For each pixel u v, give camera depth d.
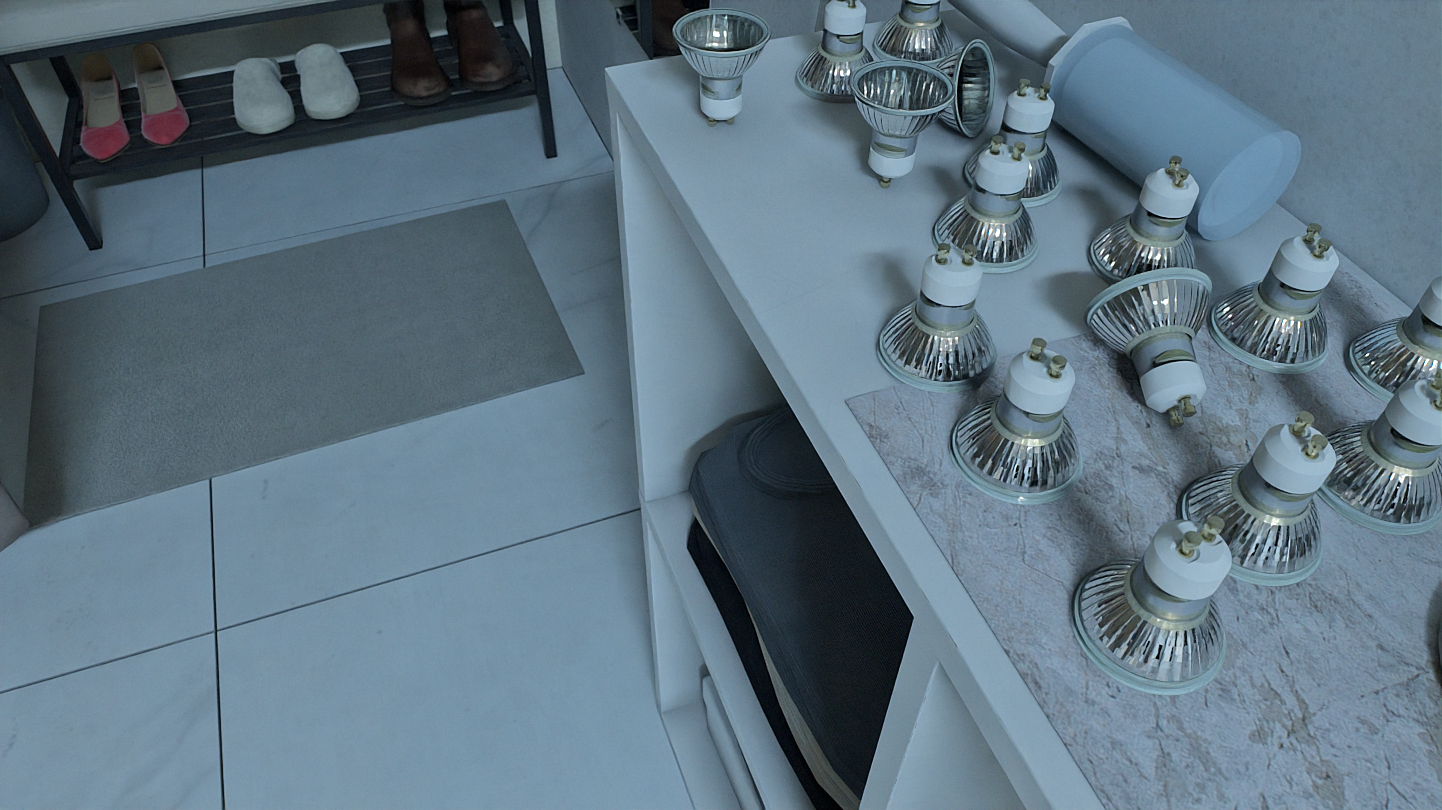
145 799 1.073
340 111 1.773
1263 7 0.472
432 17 2.030
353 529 1.329
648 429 0.786
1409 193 0.426
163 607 1.241
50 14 1.454
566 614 1.243
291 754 1.112
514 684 1.176
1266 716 0.301
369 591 1.262
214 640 1.211
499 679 1.180
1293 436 0.318
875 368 0.406
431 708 1.153
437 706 1.155
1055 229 0.473
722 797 1.067
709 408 0.795
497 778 1.097
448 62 2.108
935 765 0.415
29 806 1.064
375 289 1.664
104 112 1.760
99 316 1.611
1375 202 0.443
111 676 1.174
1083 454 0.374
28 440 1.424
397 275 1.690
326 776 1.095
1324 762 0.291
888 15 0.811
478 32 1.867
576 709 1.155
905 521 0.353
